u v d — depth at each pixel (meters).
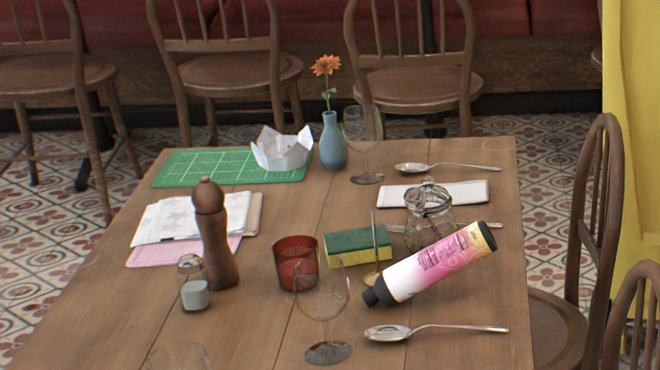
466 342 1.560
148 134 4.404
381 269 1.763
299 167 2.139
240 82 3.536
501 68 4.448
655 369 1.460
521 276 1.735
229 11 4.334
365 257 1.777
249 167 2.145
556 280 3.270
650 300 1.493
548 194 3.836
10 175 4.045
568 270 2.253
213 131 3.890
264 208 1.980
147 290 1.715
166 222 1.906
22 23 4.212
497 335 1.576
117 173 4.051
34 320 3.118
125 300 1.688
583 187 2.213
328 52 4.364
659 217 2.663
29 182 3.986
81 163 4.140
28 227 3.654
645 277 1.545
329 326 1.607
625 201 2.635
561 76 4.482
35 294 3.251
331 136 2.108
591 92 4.558
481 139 2.275
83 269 1.781
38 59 3.759
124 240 1.872
